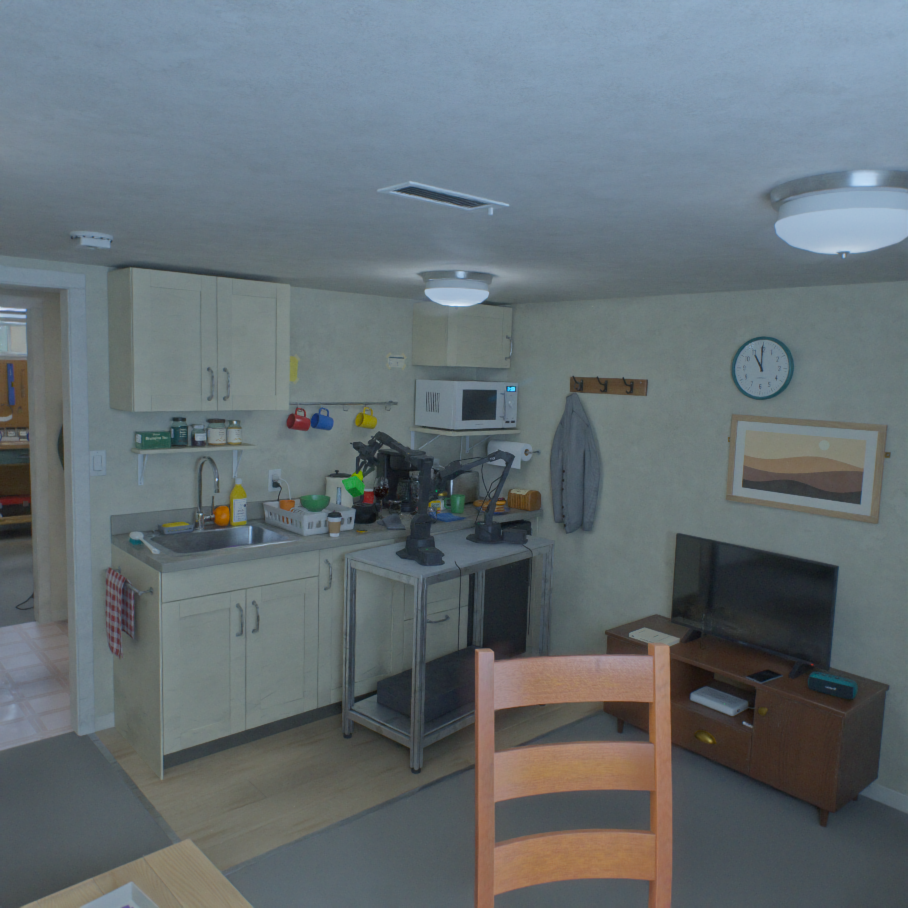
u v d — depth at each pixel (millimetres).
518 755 1731
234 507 3712
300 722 3625
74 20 907
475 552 3542
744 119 1178
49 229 2407
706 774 3303
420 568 3227
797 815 3014
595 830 1775
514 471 4624
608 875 1767
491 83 1064
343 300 4144
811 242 1569
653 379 3853
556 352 4327
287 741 3474
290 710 3495
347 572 3441
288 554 3404
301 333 3998
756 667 3215
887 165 1402
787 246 2286
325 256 2808
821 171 1457
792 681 3077
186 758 3265
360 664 3741
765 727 3042
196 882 1896
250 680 3344
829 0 802
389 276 3362
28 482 7563
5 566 6210
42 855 2626
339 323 4142
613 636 3581
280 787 3095
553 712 3858
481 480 4849
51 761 3238
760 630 3272
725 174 1500
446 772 3251
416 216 2014
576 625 4314
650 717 1793
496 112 1183
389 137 1329
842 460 3167
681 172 1496
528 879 1730
